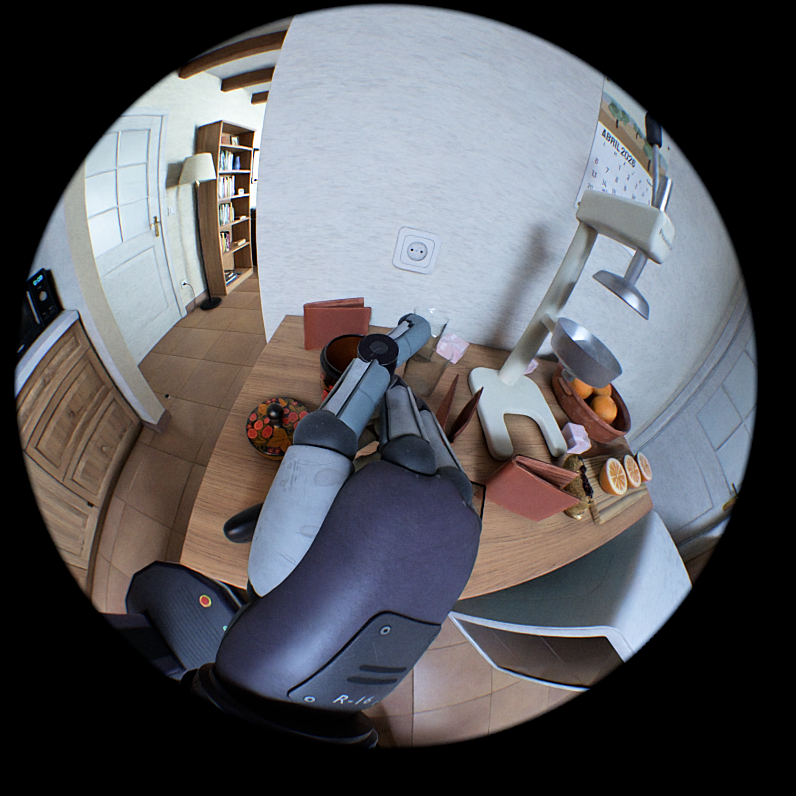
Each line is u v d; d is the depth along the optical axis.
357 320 0.402
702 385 0.514
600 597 0.195
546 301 0.307
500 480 0.238
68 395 0.346
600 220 0.172
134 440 0.851
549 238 0.359
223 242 1.874
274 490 0.054
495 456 0.309
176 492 0.793
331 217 0.359
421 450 0.062
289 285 0.453
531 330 0.345
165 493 0.761
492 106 0.187
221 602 0.403
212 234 1.662
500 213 0.340
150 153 0.543
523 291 0.454
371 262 0.425
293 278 0.442
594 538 0.219
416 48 0.109
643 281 0.367
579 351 0.210
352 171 0.299
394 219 0.365
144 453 0.845
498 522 0.245
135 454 0.812
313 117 0.216
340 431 0.069
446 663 0.470
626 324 0.478
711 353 0.422
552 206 0.309
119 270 0.822
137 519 0.585
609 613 0.134
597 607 0.175
